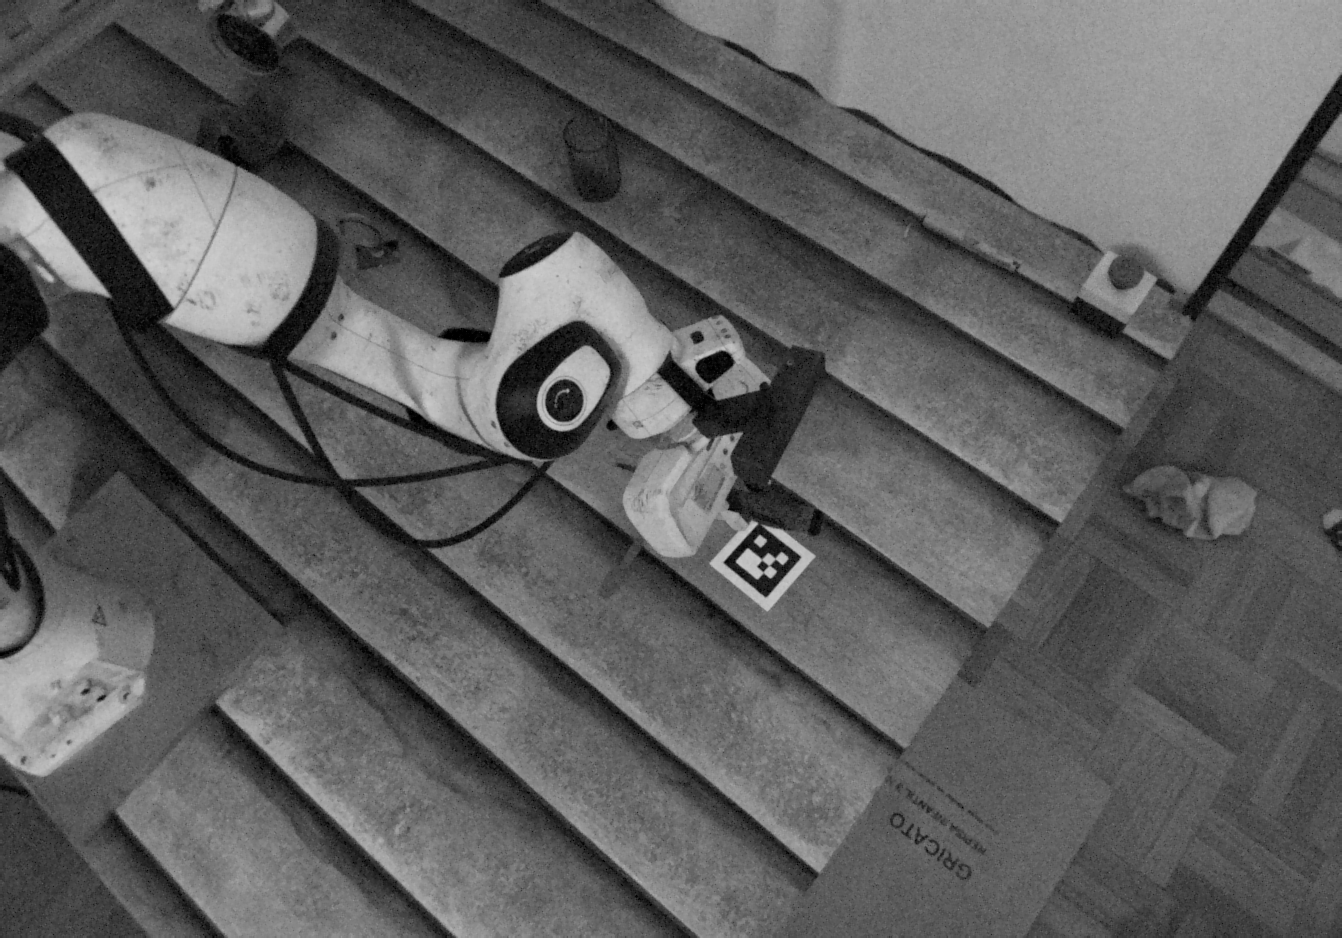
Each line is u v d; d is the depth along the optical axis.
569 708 1.016
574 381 0.728
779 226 1.268
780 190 1.292
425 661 1.043
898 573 1.064
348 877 0.954
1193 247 1.143
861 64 1.276
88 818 0.967
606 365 0.746
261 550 1.104
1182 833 1.744
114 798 0.976
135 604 1.042
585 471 1.130
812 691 1.014
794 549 1.080
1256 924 1.668
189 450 1.162
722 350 0.798
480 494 1.123
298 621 1.067
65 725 0.969
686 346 0.814
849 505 1.100
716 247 1.258
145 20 1.496
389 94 1.393
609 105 1.367
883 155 1.311
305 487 1.135
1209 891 1.698
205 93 1.414
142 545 1.094
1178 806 1.765
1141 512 2.011
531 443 0.726
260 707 1.029
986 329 1.190
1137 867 1.725
